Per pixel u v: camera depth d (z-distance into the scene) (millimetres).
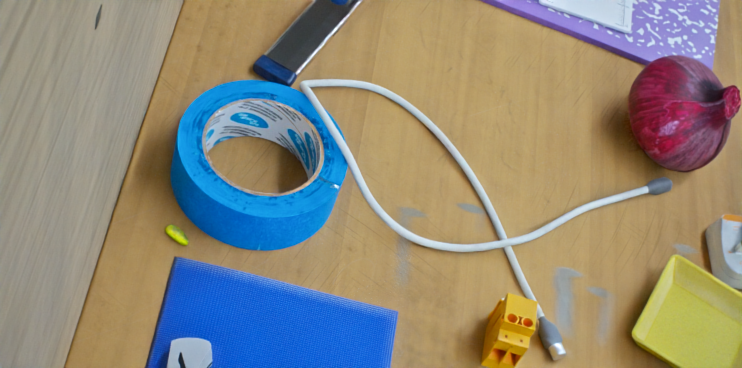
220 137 840
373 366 766
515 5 996
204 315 758
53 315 603
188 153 784
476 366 788
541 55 977
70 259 617
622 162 929
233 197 773
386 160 873
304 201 784
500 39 977
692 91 895
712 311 855
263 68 883
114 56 584
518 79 954
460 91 931
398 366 774
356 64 921
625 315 842
